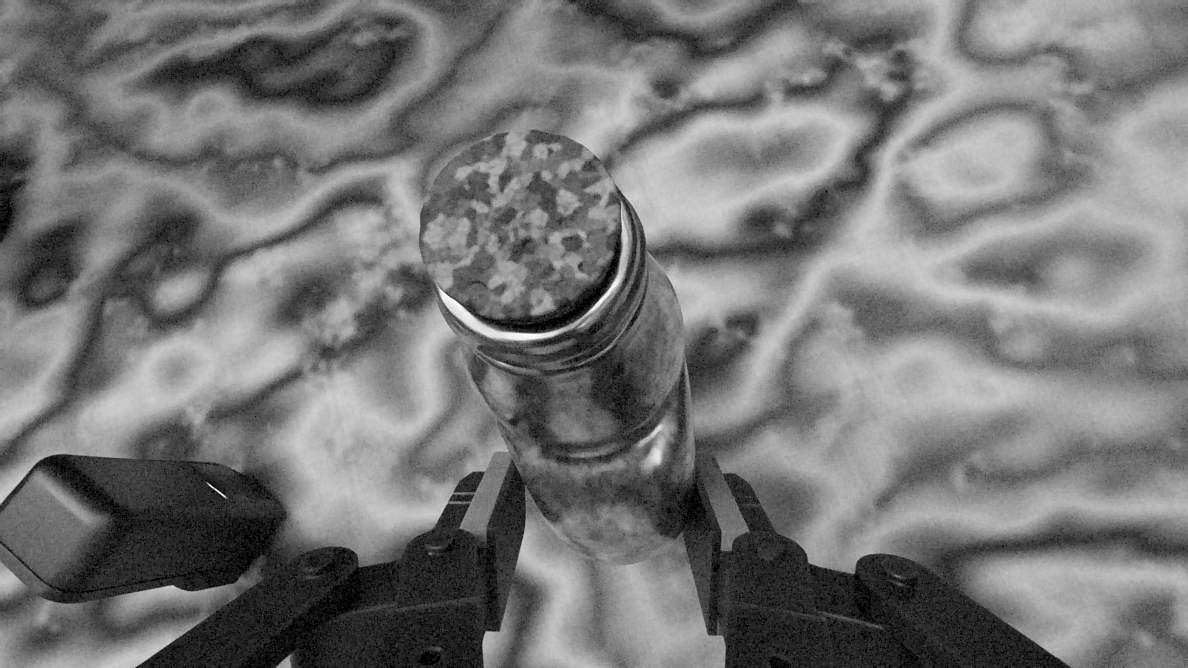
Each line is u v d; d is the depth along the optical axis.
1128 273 0.241
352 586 0.087
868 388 0.240
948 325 0.244
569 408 0.083
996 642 0.072
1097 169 0.256
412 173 0.299
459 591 0.082
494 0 0.326
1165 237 0.244
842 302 0.252
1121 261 0.243
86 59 0.351
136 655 0.244
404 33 0.327
